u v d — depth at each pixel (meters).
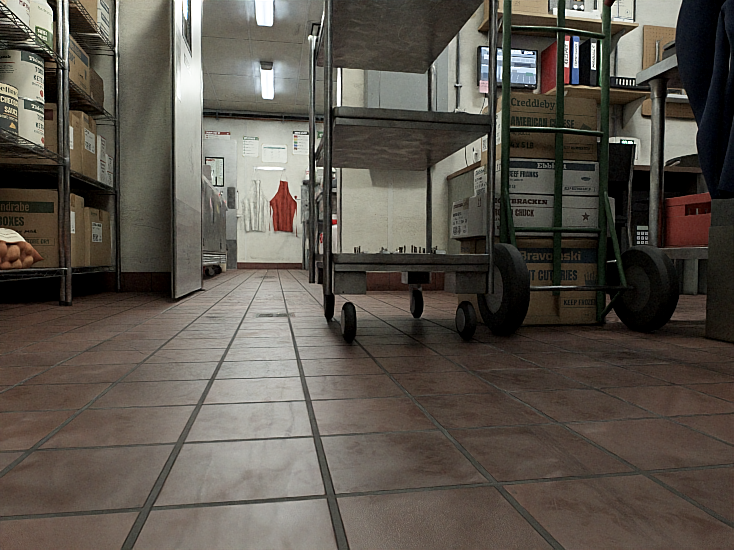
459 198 3.151
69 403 0.735
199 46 3.074
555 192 1.559
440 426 0.647
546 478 0.495
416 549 0.373
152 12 3.022
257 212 8.826
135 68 3.018
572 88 3.221
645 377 0.921
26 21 1.862
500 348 1.212
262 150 8.851
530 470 0.513
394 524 0.408
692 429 0.638
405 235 3.336
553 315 1.617
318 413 0.698
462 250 1.820
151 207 3.063
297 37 5.830
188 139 2.691
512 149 1.575
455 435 0.614
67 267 2.155
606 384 0.868
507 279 1.345
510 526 0.405
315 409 0.716
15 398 0.758
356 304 2.334
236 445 0.577
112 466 0.516
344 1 1.338
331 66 1.240
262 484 0.478
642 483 0.484
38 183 2.735
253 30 5.654
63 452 0.551
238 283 4.119
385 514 0.424
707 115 1.193
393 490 0.468
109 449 0.561
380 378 0.903
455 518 0.418
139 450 0.559
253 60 6.519
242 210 8.824
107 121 3.003
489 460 0.538
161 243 3.081
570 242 1.621
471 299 1.726
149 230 3.066
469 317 1.304
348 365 1.011
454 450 0.566
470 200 1.671
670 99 3.544
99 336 1.352
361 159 1.663
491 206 1.320
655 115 1.738
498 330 1.410
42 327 1.513
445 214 3.376
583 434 0.620
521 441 0.595
